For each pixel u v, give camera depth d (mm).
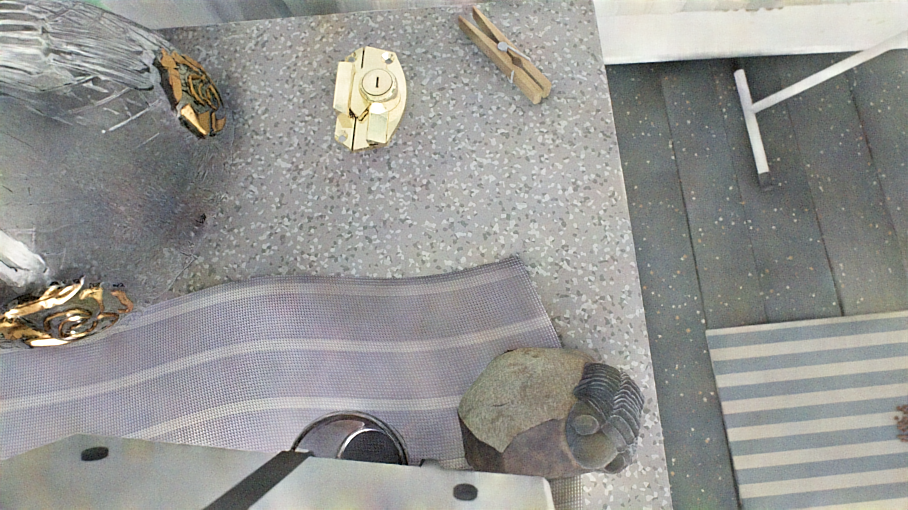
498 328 251
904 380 1083
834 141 1253
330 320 256
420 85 293
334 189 277
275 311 258
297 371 249
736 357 1112
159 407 247
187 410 246
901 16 1210
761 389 1091
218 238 272
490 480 123
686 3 1158
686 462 1065
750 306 1149
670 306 1157
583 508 229
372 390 246
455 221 269
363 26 306
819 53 1324
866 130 1257
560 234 265
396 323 254
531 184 273
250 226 273
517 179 274
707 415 1089
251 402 246
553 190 272
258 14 1126
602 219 266
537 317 252
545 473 177
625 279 257
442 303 256
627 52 1306
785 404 1080
